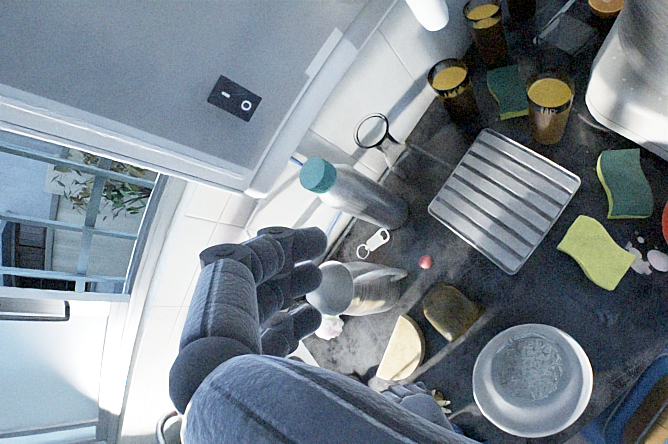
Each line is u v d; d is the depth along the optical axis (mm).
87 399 516
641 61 195
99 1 68
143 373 512
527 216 383
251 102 133
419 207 530
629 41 198
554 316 353
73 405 494
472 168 467
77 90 83
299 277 122
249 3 103
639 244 283
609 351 290
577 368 297
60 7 60
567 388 305
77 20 67
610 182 302
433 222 508
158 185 418
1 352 307
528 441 334
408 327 478
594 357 302
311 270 126
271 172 179
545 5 384
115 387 539
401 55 414
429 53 444
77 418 527
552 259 368
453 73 399
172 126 121
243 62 122
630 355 269
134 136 112
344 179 379
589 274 310
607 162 305
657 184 269
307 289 124
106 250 2037
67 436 580
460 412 415
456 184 466
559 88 292
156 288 420
